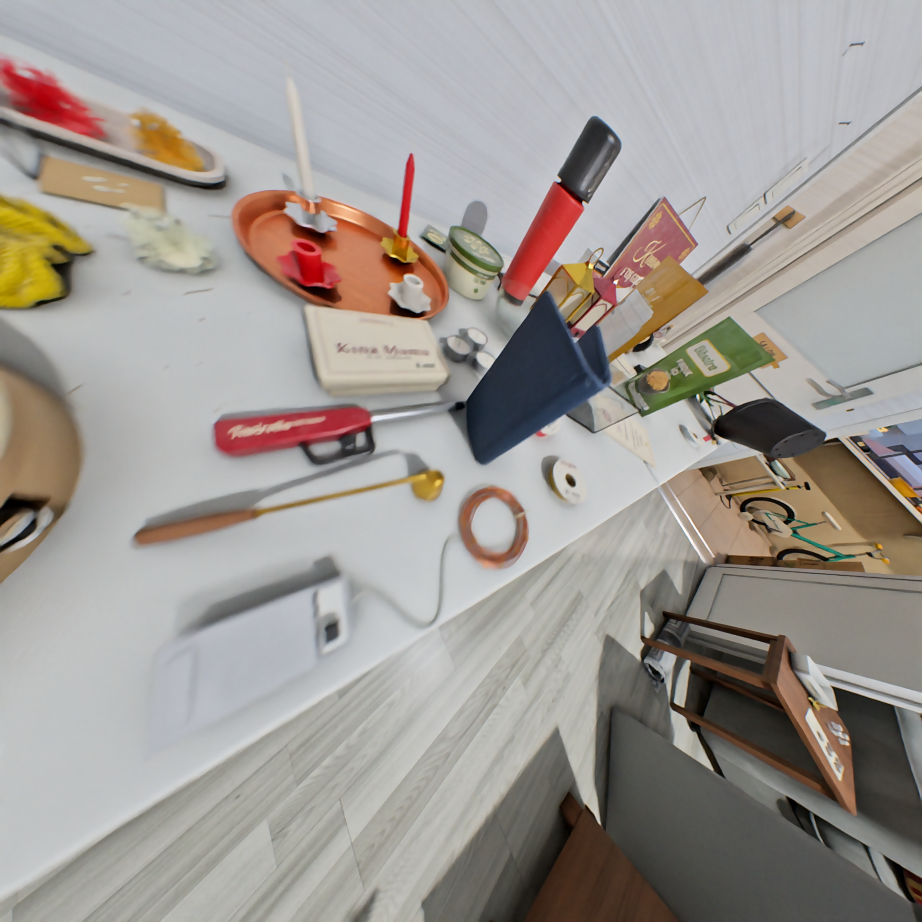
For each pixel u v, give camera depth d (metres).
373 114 0.336
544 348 0.139
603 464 0.326
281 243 0.242
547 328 0.138
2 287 0.120
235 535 0.126
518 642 0.834
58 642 0.089
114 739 0.085
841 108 0.514
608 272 0.718
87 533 0.104
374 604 0.139
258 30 0.257
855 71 0.458
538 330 0.146
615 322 0.365
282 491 0.144
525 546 0.199
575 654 0.908
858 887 0.414
